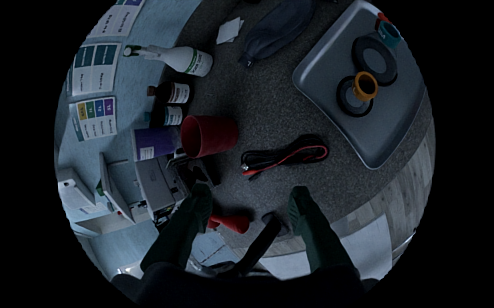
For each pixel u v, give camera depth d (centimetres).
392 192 49.2
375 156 11.9
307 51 16.1
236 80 25.8
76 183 14.6
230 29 23.3
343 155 15.8
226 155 30.5
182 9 16.2
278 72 20.2
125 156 41.8
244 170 27.9
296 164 19.4
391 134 9.7
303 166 20.2
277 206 24.1
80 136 15.3
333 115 15.8
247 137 26.2
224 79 27.7
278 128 22.0
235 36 23.2
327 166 17.7
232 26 22.8
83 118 14.3
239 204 30.4
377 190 11.8
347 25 9.3
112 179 40.0
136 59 20.0
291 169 21.6
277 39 16.1
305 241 6.0
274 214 24.1
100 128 22.9
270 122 22.8
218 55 27.9
